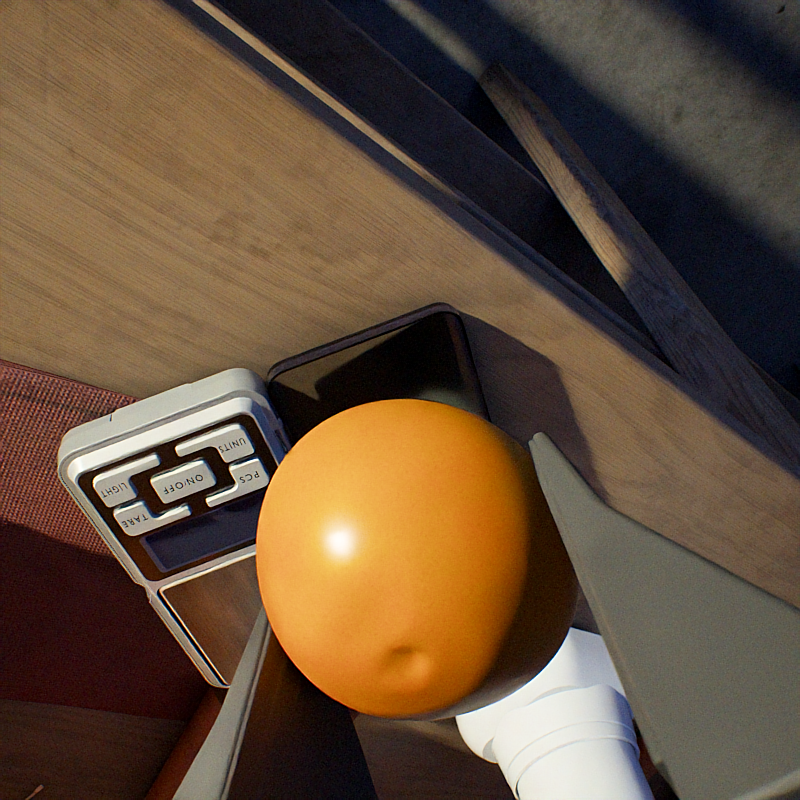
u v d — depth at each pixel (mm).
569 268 1048
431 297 268
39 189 223
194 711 369
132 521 268
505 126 1251
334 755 145
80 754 373
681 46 1232
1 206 224
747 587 94
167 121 219
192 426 257
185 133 222
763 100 1310
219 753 127
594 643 388
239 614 304
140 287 246
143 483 263
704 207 1405
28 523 287
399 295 265
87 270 239
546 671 369
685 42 1229
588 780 348
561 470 133
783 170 1393
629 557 109
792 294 1556
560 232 1014
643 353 312
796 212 1448
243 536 285
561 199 954
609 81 1242
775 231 1463
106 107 214
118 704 354
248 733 129
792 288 1548
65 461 257
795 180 1409
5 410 258
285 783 131
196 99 218
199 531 280
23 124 213
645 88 1259
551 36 1185
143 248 239
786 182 1408
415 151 917
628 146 1310
